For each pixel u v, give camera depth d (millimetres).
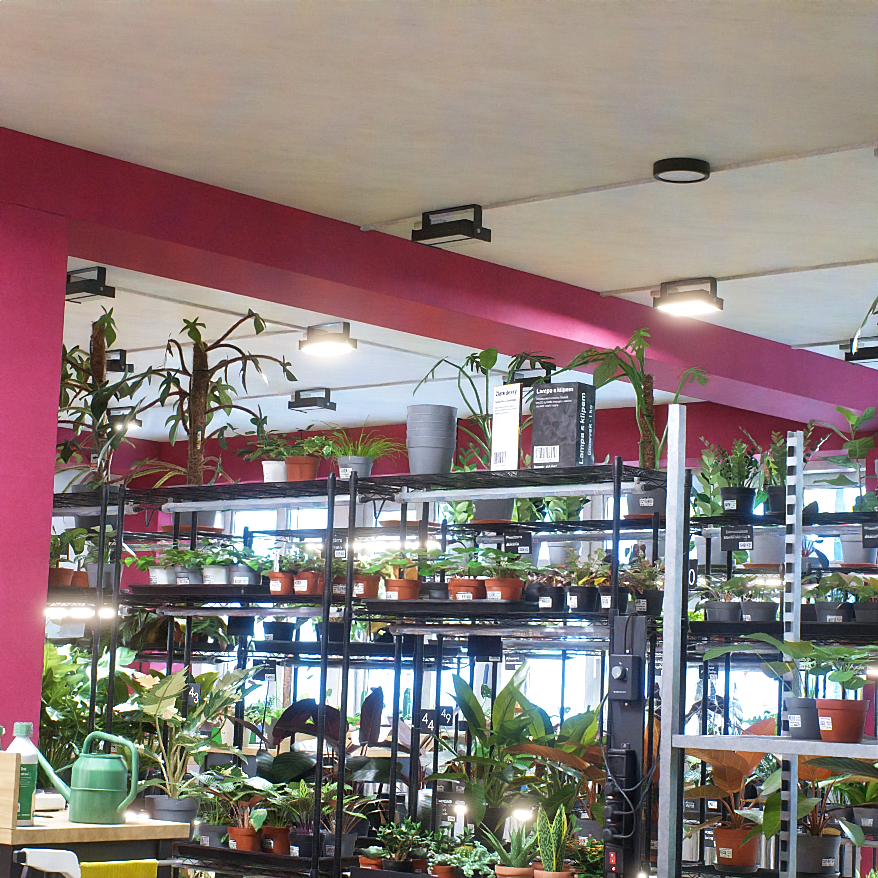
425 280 7764
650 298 8676
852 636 6133
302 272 7273
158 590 6265
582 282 8392
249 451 6342
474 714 7128
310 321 9548
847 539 8834
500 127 6118
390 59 5494
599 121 6013
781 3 4932
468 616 5613
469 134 6209
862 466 11373
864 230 7273
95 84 5833
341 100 5899
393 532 7427
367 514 14008
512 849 5297
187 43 5422
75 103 6036
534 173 6649
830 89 5611
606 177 6664
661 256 7835
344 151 6465
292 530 7776
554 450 5412
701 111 5870
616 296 8661
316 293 7623
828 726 4682
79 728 6492
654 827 6716
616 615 5081
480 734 7153
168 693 6208
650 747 6574
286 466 6055
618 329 8670
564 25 5157
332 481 5784
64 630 7004
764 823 6121
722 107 5822
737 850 6426
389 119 6078
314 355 10541
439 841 5530
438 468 5705
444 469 5717
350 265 7460
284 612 6058
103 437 8729
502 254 7910
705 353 9151
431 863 5417
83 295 8480
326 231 7375
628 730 4997
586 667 12648
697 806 9283
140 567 6383
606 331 8606
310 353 10482
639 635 5007
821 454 11254
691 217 7177
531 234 7542
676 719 4817
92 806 4545
